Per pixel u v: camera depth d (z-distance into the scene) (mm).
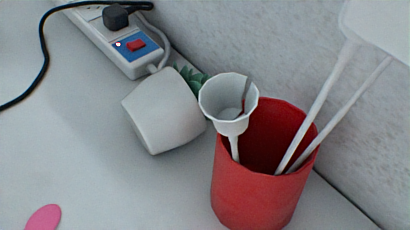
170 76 471
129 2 619
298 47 440
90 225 452
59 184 480
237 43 514
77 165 496
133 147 516
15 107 545
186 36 594
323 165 498
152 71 572
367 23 119
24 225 448
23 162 495
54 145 512
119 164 500
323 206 479
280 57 468
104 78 583
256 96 303
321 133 359
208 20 537
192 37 583
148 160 505
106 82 579
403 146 396
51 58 602
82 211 461
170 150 516
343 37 391
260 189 383
